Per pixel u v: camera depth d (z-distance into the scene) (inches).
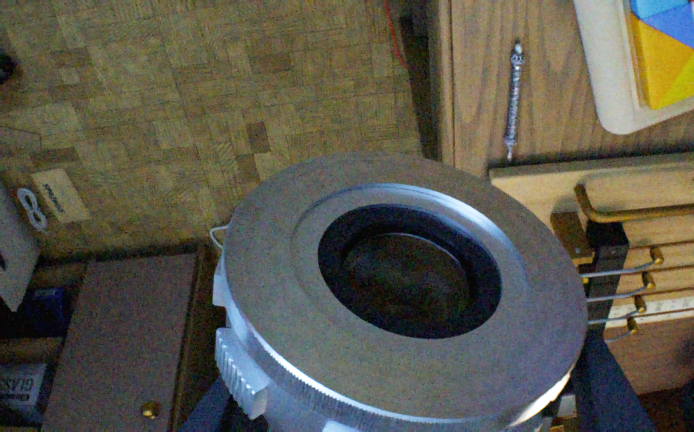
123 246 62.19
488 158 21.48
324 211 5.02
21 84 49.44
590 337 4.89
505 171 21.28
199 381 55.04
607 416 4.17
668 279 24.84
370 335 4.18
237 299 4.15
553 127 20.68
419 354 4.13
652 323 29.47
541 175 21.04
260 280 4.31
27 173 55.67
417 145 54.99
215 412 5.05
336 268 4.64
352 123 53.31
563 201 21.79
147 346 52.99
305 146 54.75
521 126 20.63
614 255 21.54
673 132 20.88
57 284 62.26
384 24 47.38
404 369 3.97
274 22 47.01
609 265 21.88
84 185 56.85
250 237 4.60
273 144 54.51
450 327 4.40
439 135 21.70
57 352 55.38
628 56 18.00
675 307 26.11
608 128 20.05
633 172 20.99
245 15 46.53
